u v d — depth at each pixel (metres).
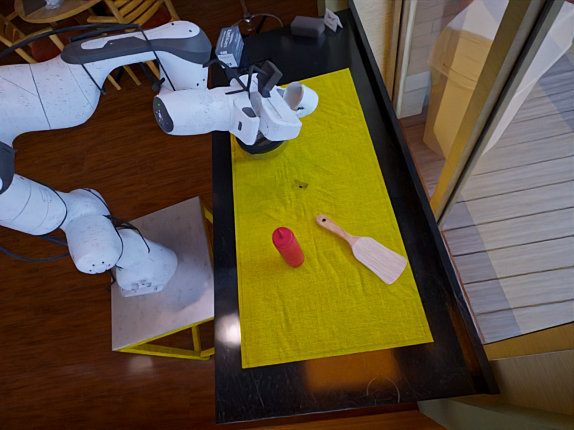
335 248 0.881
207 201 2.141
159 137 2.507
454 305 0.741
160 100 0.603
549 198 1.682
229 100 0.650
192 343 1.748
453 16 1.901
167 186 2.272
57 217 0.726
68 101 0.558
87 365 1.820
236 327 0.845
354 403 0.716
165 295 1.095
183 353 1.428
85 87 0.562
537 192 1.709
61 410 1.740
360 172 0.968
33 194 0.680
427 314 0.763
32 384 1.840
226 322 0.857
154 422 1.614
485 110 0.877
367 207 0.914
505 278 1.564
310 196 0.968
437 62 1.453
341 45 1.230
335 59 1.204
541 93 1.963
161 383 1.690
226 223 0.991
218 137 1.157
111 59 0.561
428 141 1.923
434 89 1.613
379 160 0.974
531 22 0.660
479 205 1.744
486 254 1.628
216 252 0.955
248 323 0.842
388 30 1.556
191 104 0.613
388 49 1.636
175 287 1.100
